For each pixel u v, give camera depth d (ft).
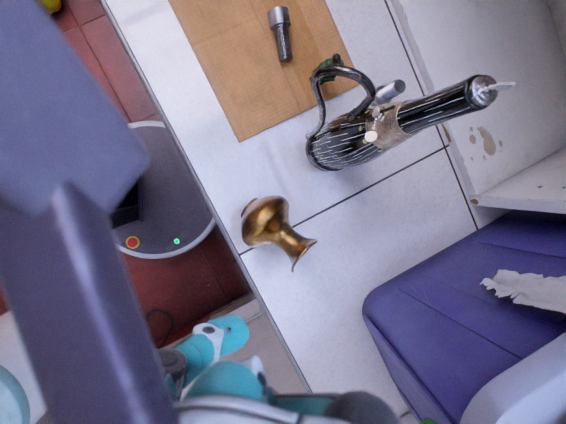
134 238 3.579
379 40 1.503
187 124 1.404
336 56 1.155
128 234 3.572
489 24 1.517
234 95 1.413
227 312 4.288
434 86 1.501
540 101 1.594
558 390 0.679
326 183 1.521
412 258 1.622
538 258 1.176
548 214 1.446
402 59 1.528
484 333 0.952
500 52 1.538
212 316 4.409
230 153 1.442
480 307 1.067
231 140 1.438
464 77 1.520
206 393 0.188
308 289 1.551
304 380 1.585
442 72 1.501
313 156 1.402
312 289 1.554
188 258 4.477
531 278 1.013
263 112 1.439
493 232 1.525
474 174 1.570
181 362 0.336
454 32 1.494
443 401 0.884
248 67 1.413
